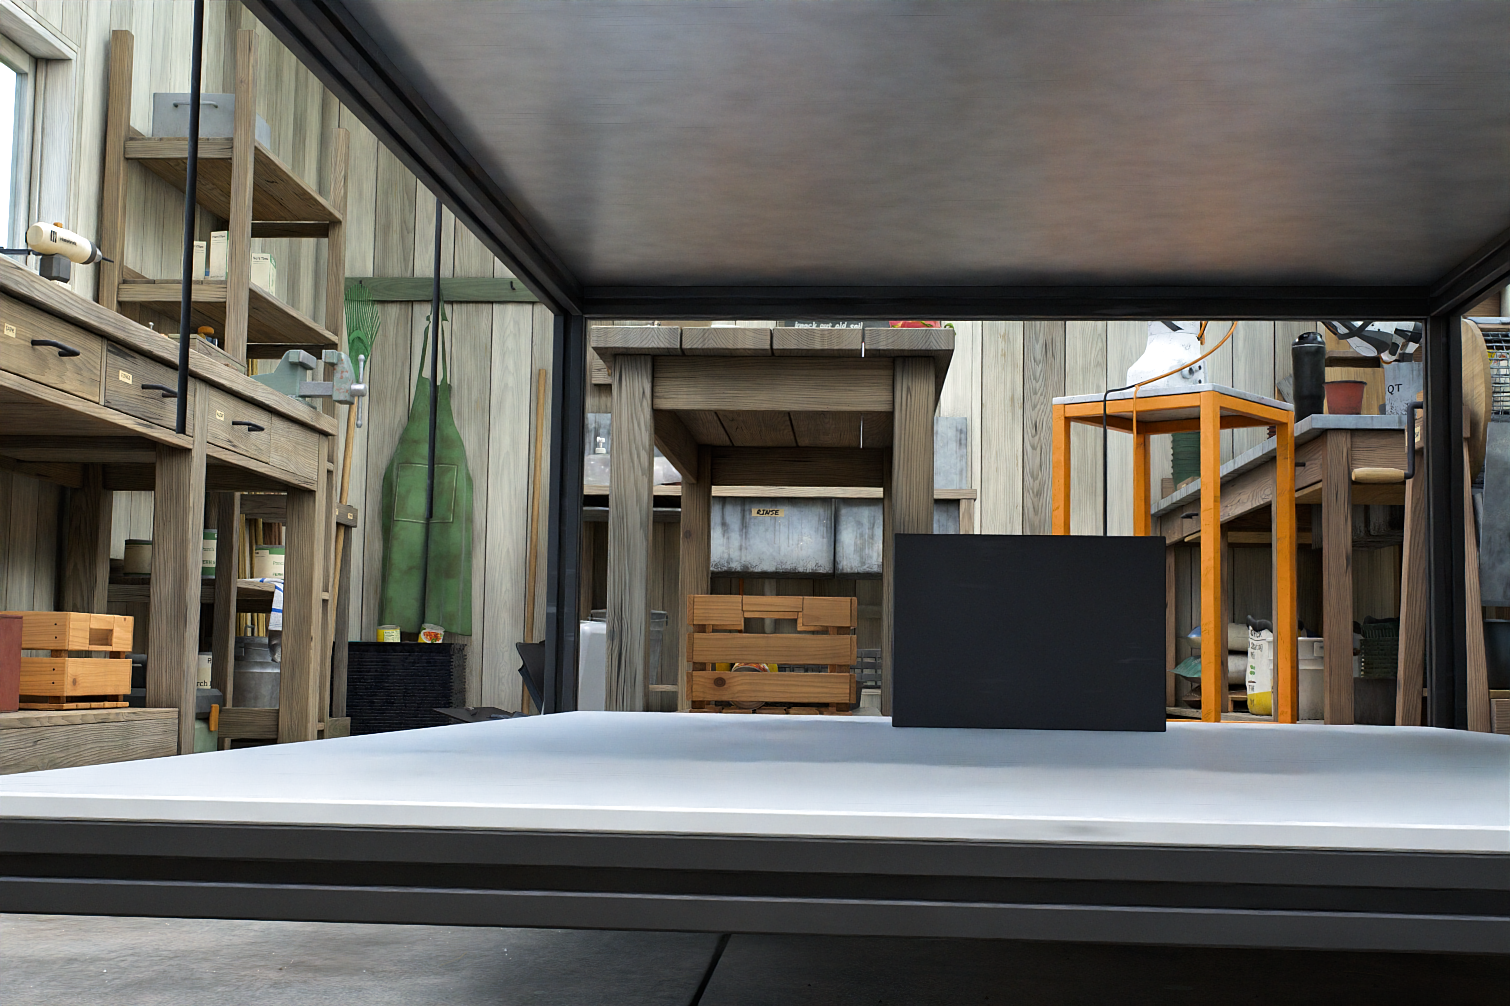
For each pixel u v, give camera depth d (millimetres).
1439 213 2251
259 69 5971
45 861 884
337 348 5522
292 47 1580
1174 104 1840
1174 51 1685
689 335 3030
